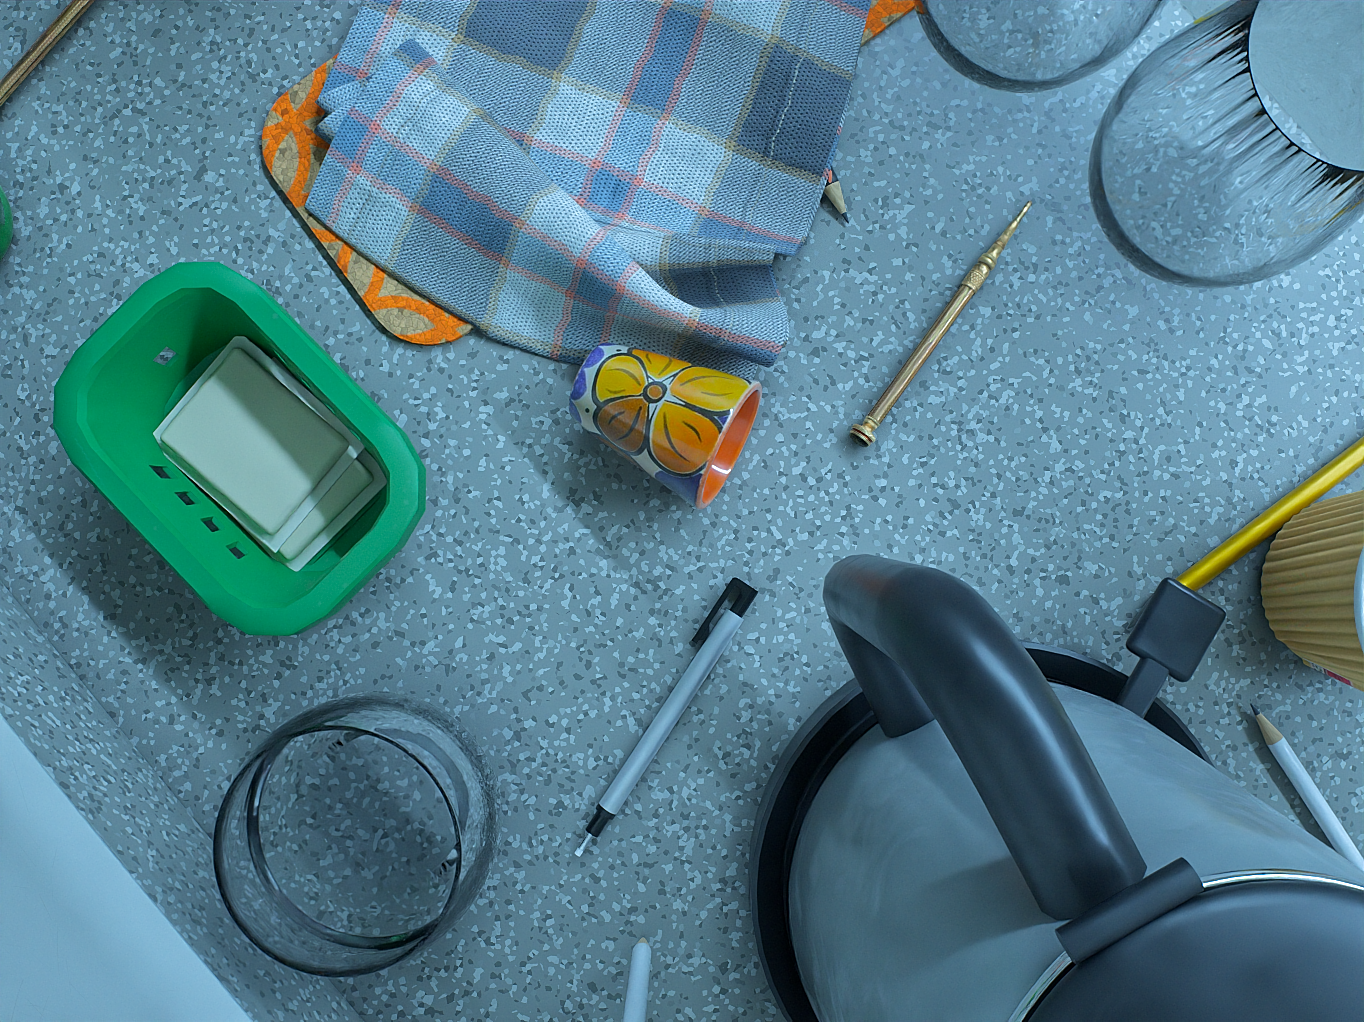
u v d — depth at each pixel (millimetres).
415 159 413
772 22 418
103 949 268
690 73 427
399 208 419
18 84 430
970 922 247
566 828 421
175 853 393
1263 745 422
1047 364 428
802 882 364
